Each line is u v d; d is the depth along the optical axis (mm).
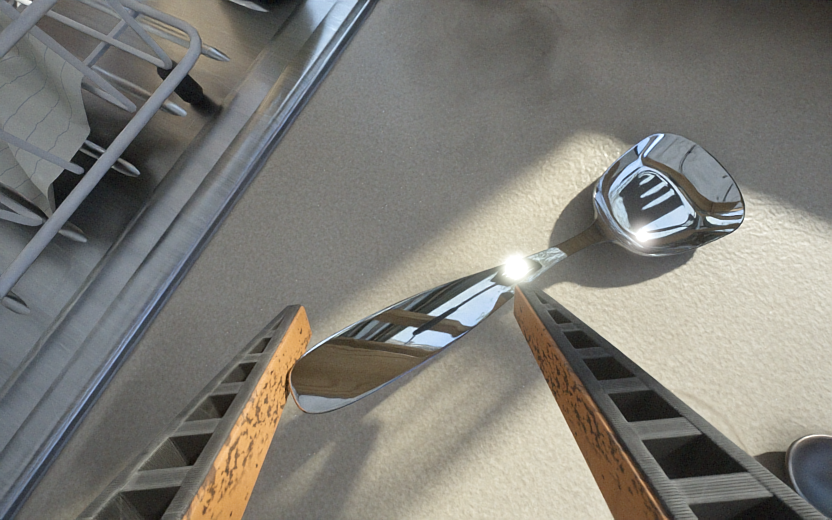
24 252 149
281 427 143
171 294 166
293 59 193
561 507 129
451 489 133
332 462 138
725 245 151
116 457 145
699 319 144
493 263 156
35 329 167
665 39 183
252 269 163
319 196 171
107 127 197
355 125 181
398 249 161
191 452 64
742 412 133
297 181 175
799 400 133
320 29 196
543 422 137
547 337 80
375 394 144
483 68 186
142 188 184
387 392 144
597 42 185
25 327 167
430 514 131
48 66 160
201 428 63
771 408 133
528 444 135
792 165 159
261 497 137
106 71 206
